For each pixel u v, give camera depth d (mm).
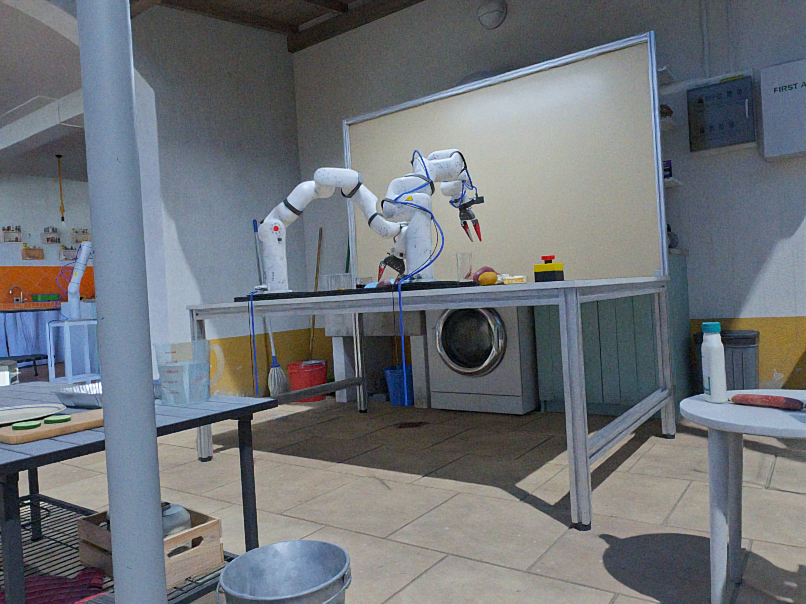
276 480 2405
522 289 1795
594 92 2849
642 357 3044
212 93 4333
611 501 1951
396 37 4399
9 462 886
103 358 484
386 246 3600
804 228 3012
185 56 4162
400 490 2186
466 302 1932
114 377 481
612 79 2799
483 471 2357
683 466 2265
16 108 6377
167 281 3971
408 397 3839
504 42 3908
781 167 3057
